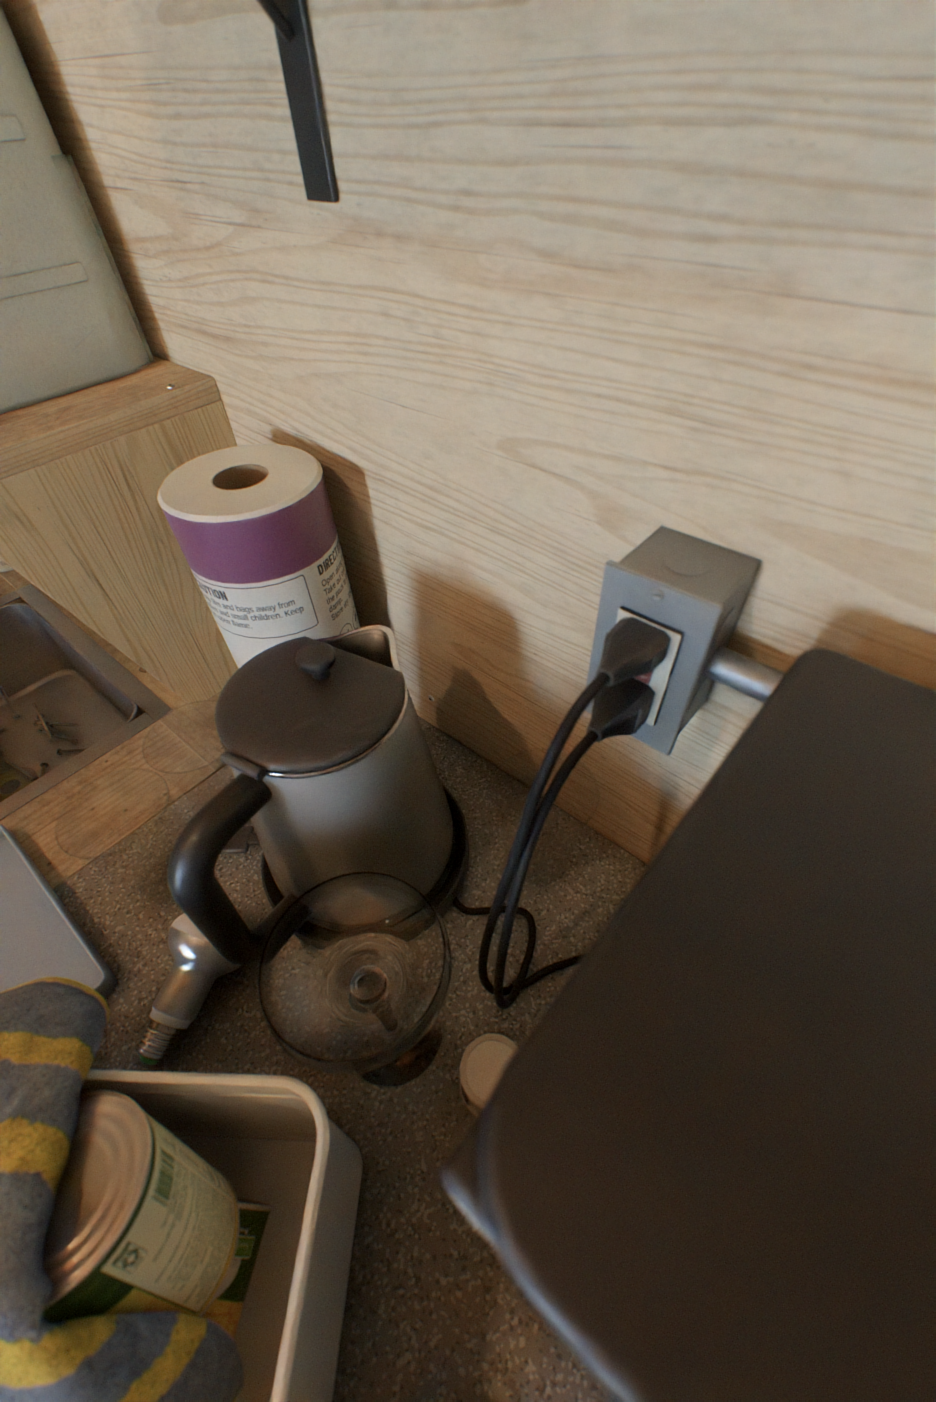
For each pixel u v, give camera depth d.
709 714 0.361
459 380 0.334
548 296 0.271
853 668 0.230
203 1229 0.266
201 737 0.626
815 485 0.245
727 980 0.155
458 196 0.271
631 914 0.168
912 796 0.190
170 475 0.433
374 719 0.341
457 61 0.238
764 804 0.190
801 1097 0.137
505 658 0.469
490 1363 0.315
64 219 0.431
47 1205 0.222
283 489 0.411
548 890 0.495
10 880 0.516
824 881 0.172
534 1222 0.124
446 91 0.248
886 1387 0.107
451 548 0.430
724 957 0.159
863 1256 0.118
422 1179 0.369
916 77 0.165
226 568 0.418
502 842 0.528
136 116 0.377
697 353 0.244
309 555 0.436
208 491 0.413
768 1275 0.117
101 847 0.540
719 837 0.183
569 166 0.234
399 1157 0.377
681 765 0.407
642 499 0.302
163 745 0.620
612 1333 0.113
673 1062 0.142
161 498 0.409
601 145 0.223
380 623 0.574
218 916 0.338
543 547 0.369
